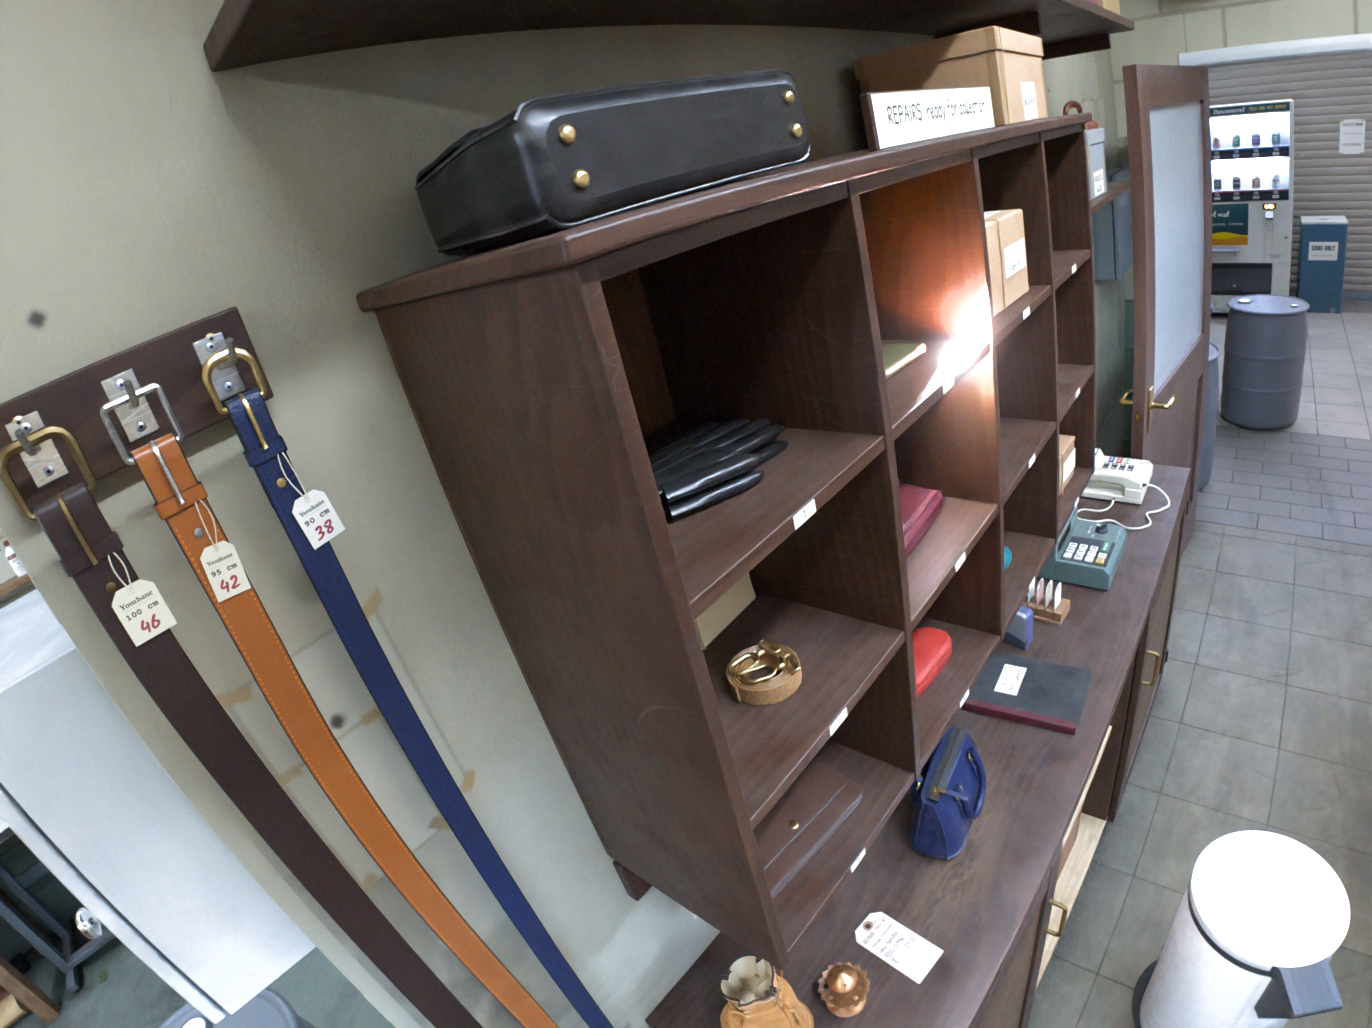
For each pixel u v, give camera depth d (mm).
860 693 646
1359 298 5000
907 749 783
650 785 603
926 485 933
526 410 437
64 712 472
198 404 426
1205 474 3163
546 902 751
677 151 443
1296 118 4726
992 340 773
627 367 719
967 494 894
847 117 965
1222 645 2309
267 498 486
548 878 749
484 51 549
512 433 463
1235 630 2349
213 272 433
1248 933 986
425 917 578
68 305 369
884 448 608
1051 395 1022
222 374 433
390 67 494
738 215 426
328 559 477
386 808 591
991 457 844
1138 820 1834
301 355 489
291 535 456
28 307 351
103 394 381
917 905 982
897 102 608
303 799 532
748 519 527
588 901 802
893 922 967
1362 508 2692
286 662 463
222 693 476
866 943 949
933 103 663
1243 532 2831
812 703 642
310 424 503
